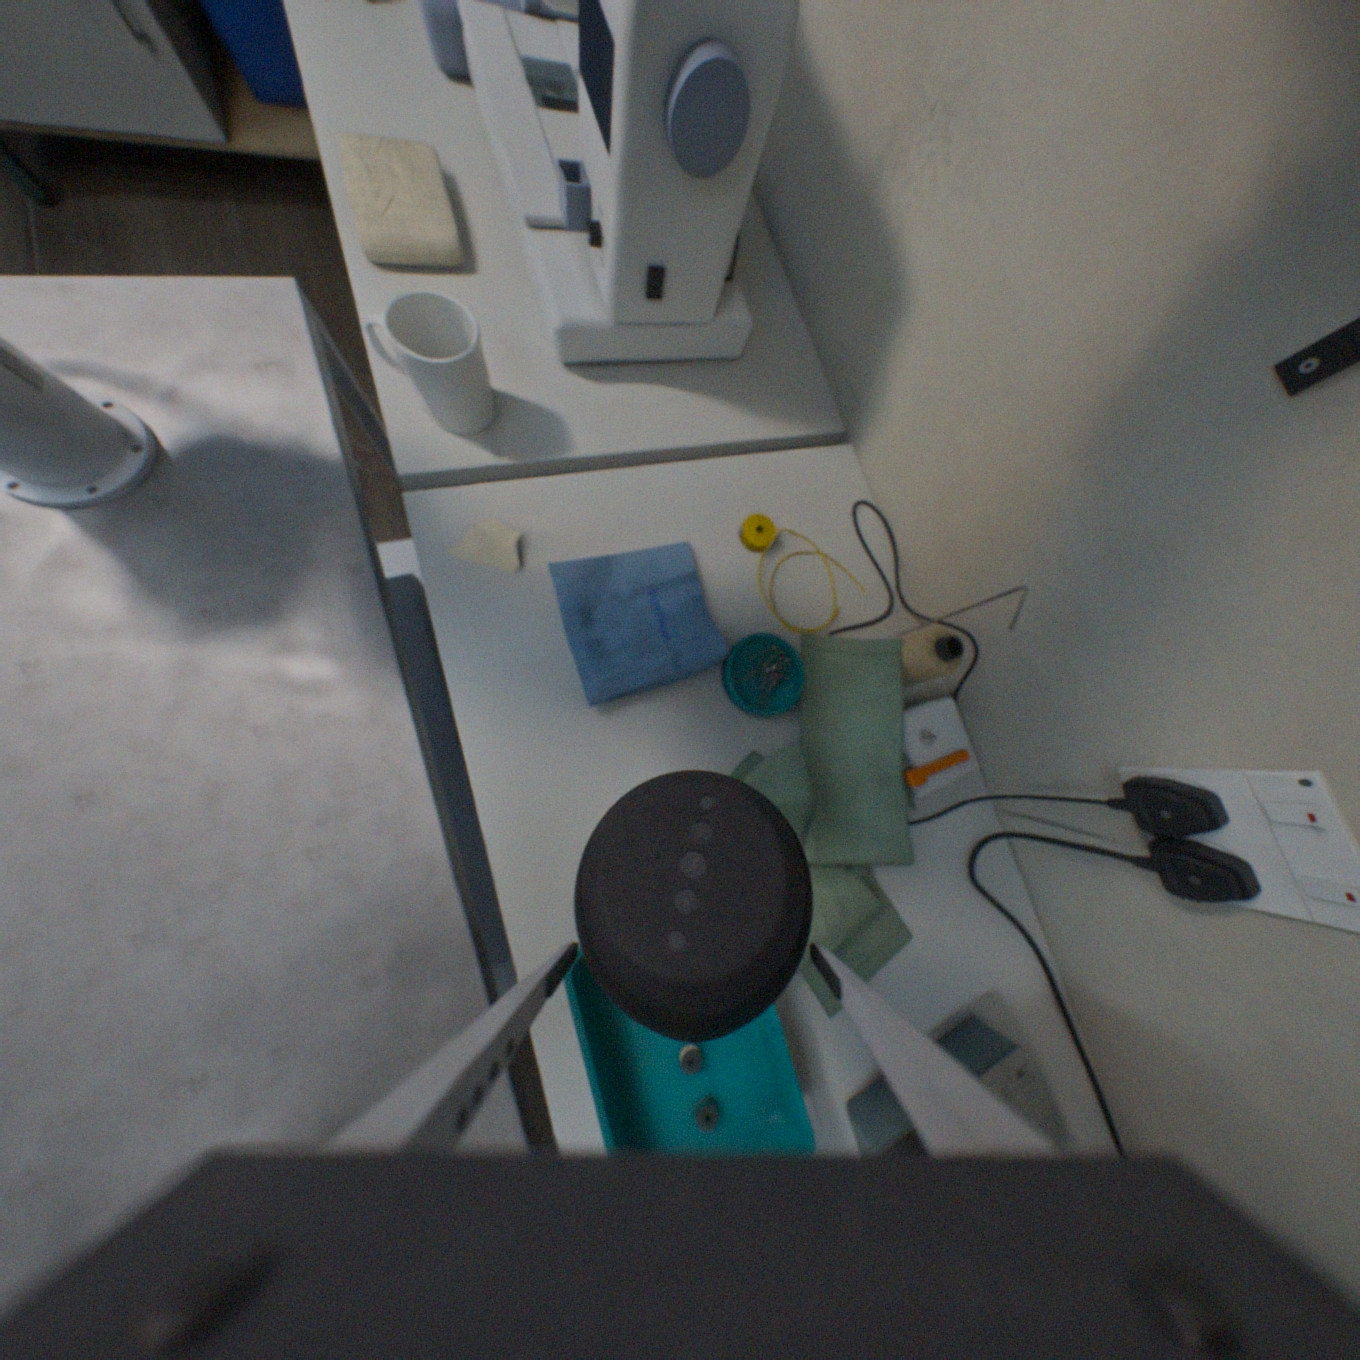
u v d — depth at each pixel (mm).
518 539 460
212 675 408
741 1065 416
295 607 438
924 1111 87
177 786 385
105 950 352
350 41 546
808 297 643
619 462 542
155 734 389
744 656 493
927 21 414
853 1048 451
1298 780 312
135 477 419
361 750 427
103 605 398
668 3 286
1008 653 498
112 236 1140
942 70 412
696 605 503
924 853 520
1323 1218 368
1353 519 270
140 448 427
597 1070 352
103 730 380
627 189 374
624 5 284
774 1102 416
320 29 538
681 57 308
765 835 169
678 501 532
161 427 440
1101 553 393
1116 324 346
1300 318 270
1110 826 444
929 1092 85
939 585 560
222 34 1040
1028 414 419
